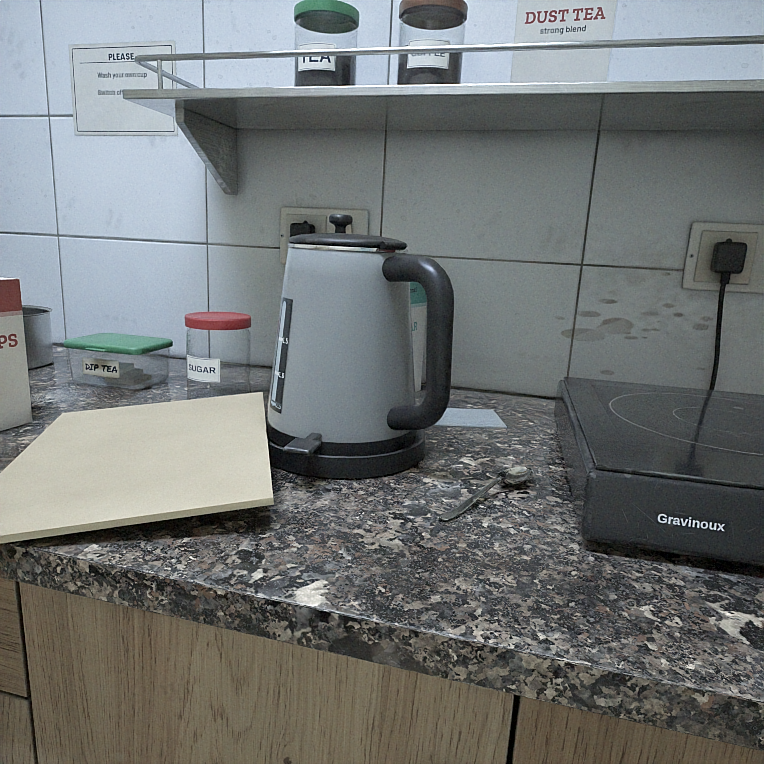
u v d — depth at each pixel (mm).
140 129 973
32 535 404
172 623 441
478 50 645
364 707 412
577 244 839
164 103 770
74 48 972
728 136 765
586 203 825
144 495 450
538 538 456
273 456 568
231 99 728
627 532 428
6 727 515
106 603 453
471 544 442
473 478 568
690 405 624
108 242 1035
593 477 433
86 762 498
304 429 555
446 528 465
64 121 1006
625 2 762
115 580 393
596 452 462
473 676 339
